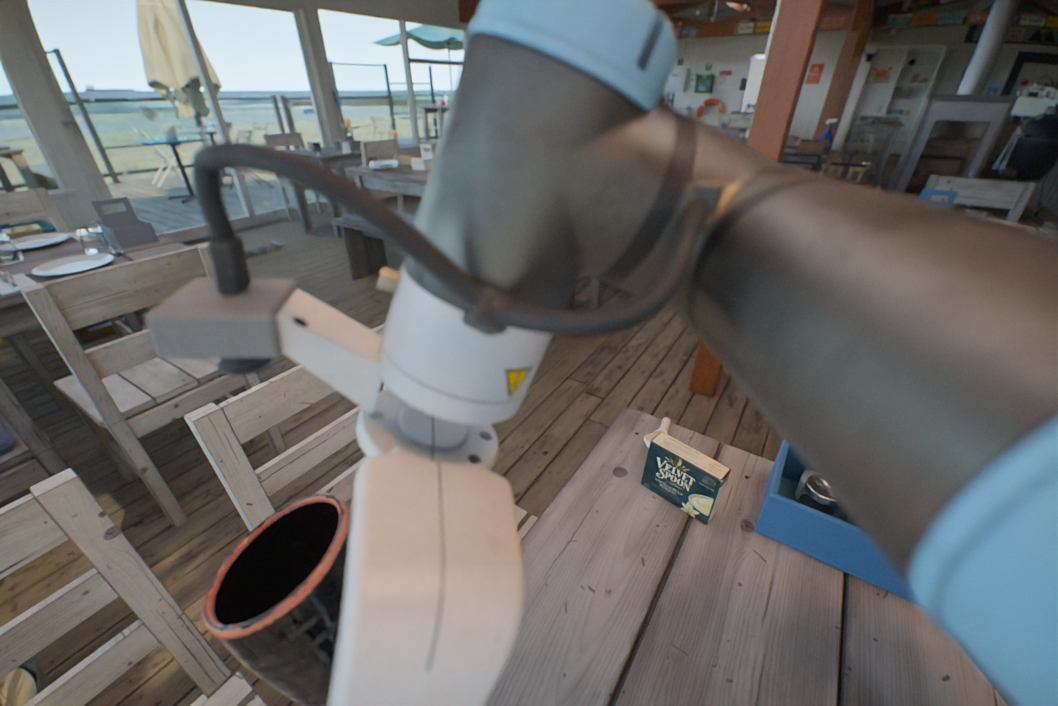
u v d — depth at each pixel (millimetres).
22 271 1475
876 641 486
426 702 119
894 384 70
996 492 55
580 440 1866
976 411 60
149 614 607
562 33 109
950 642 485
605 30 109
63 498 512
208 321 135
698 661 469
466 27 6412
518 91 115
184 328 135
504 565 133
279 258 3868
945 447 62
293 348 150
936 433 63
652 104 127
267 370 2328
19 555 491
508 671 460
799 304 93
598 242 138
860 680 454
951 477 61
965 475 59
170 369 1501
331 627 196
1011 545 54
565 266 142
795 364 91
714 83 11537
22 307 1361
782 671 461
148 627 609
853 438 76
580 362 2392
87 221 3668
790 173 131
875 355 75
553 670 461
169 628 631
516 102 116
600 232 135
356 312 2928
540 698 439
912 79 9428
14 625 497
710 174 131
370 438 171
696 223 124
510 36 112
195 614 1247
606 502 648
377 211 111
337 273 3545
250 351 143
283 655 190
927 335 69
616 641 485
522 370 158
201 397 1450
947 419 62
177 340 136
